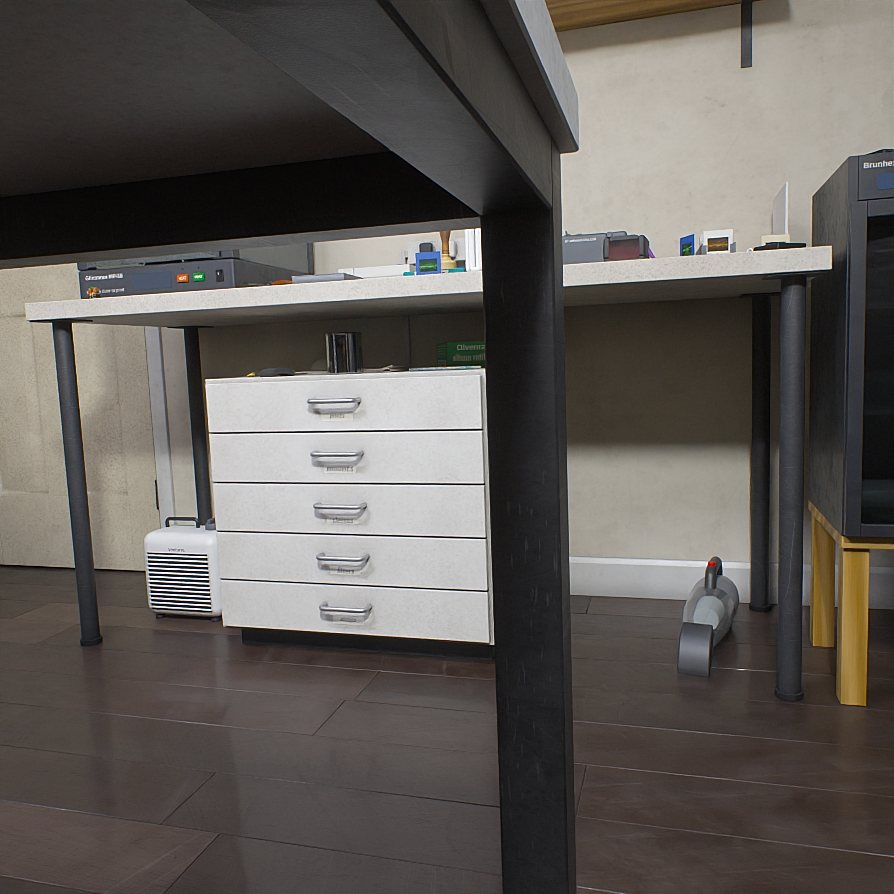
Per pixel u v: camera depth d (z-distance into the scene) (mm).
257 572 1681
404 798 1123
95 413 2410
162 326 2136
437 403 1524
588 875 941
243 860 996
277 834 1048
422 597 1581
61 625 1955
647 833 1019
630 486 1979
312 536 1634
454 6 231
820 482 1505
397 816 1079
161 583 1947
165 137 407
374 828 1053
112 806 1132
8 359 2477
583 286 1391
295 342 2189
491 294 444
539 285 436
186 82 330
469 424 1511
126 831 1069
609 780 1148
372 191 456
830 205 1394
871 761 1172
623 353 1945
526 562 457
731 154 1824
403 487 1564
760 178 1813
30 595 2233
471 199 392
